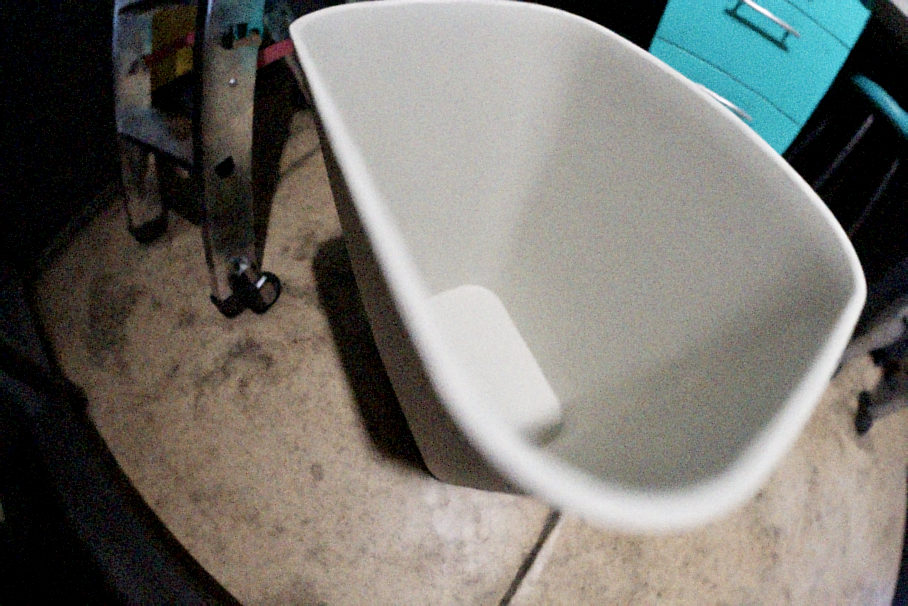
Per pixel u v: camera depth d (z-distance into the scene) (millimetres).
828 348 92
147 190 606
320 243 716
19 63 267
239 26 300
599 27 261
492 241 567
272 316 621
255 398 541
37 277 586
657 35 604
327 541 446
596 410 448
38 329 522
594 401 462
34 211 509
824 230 154
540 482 63
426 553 454
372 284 207
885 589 314
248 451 496
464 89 337
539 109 372
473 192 476
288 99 1034
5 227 434
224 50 313
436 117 355
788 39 404
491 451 67
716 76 591
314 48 223
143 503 416
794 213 174
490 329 626
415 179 416
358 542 452
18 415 344
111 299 594
